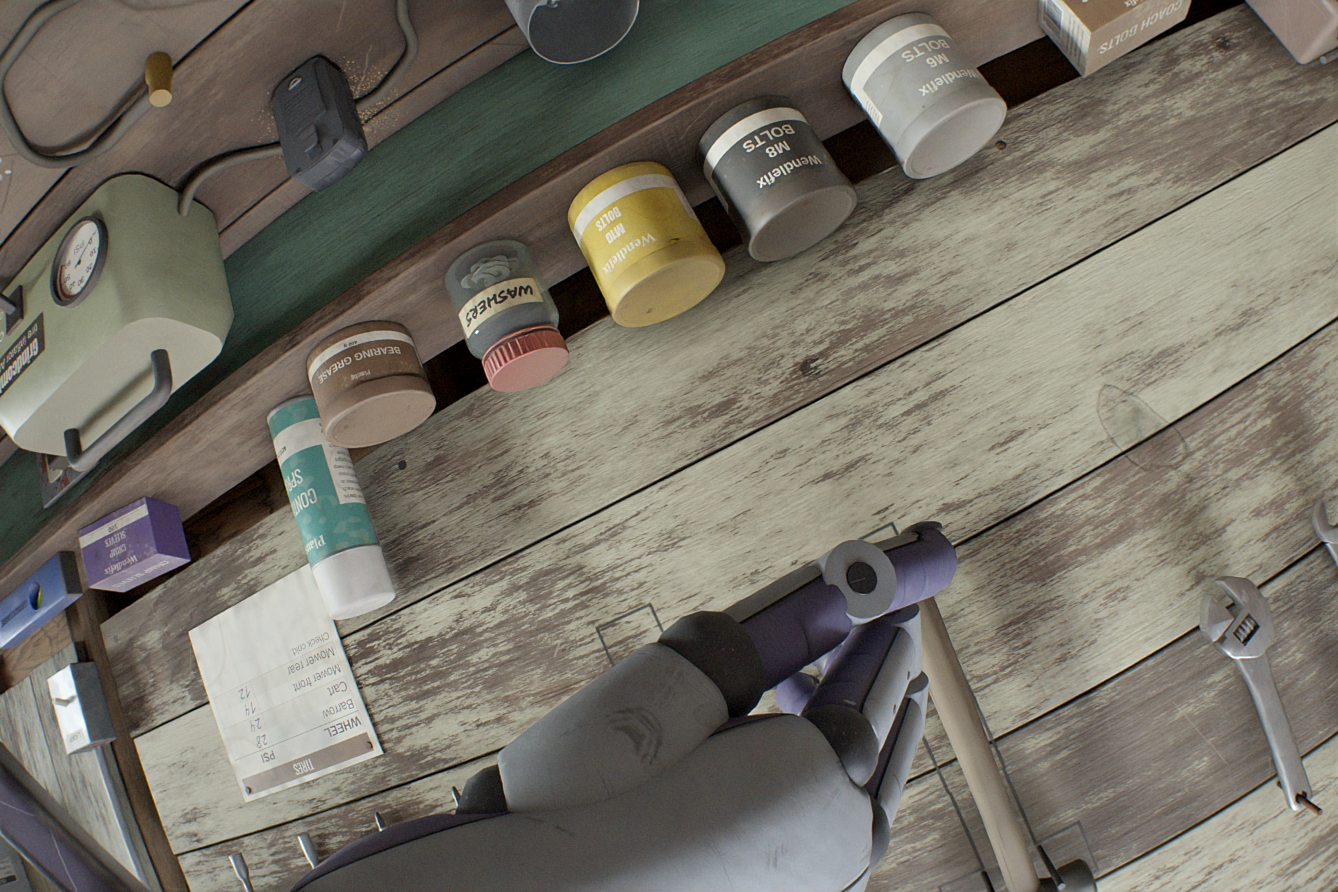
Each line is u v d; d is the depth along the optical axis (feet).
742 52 1.632
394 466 2.162
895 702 0.480
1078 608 1.607
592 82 1.728
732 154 1.674
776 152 1.624
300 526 1.954
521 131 1.760
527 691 1.949
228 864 2.149
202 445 2.014
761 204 1.636
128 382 1.604
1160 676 1.520
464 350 2.567
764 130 1.640
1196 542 1.542
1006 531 1.684
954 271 1.807
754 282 1.947
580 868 0.340
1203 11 2.007
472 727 1.977
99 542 2.062
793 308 1.909
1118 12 1.456
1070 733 1.563
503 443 2.074
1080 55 1.634
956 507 1.727
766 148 1.631
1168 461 1.590
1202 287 1.615
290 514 2.249
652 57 1.695
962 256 1.807
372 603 1.955
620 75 1.710
